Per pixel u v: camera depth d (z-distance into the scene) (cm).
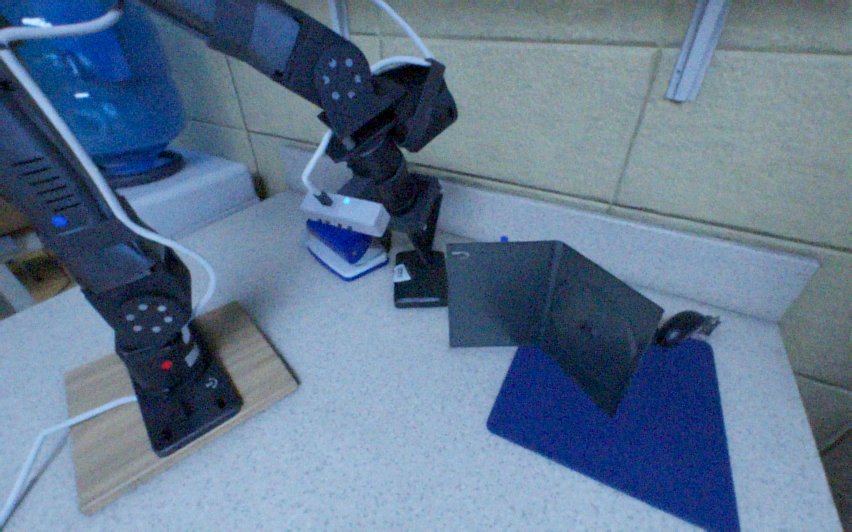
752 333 48.7
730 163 45.1
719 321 48.6
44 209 26.0
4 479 33.3
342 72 30.0
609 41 44.8
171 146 92.0
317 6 61.2
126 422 36.4
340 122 31.9
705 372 42.9
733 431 37.3
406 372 43.2
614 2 42.7
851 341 48.5
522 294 41.0
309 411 39.0
